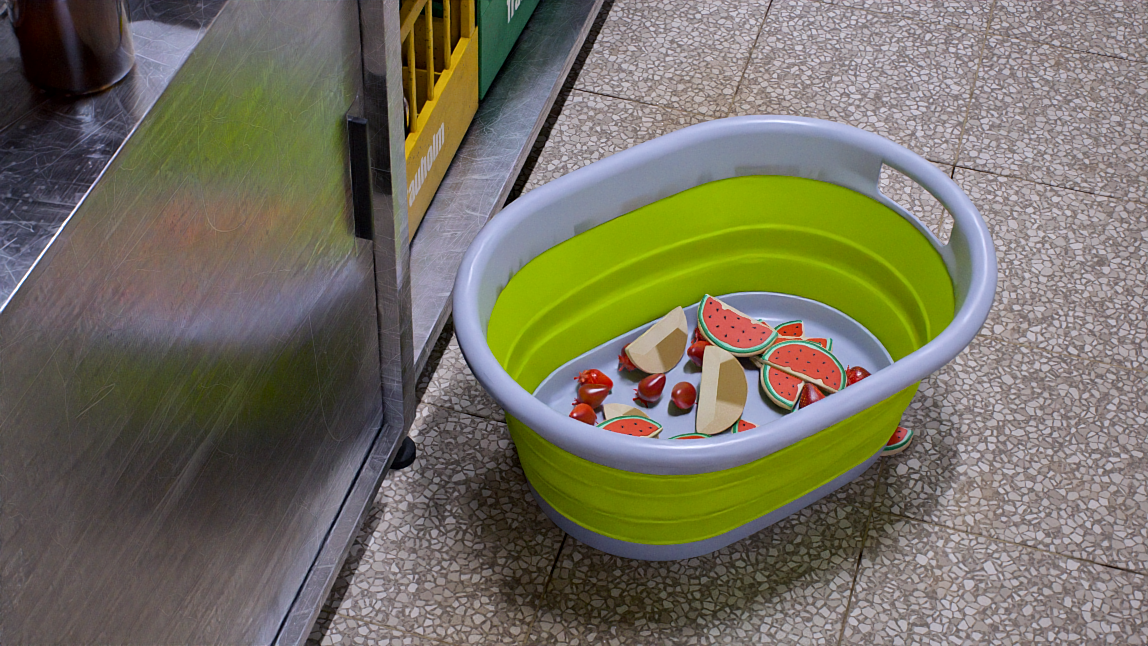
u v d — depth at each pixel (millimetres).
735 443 1849
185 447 1504
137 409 1396
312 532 1878
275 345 1655
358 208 1790
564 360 2218
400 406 2019
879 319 2254
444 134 2272
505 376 1904
